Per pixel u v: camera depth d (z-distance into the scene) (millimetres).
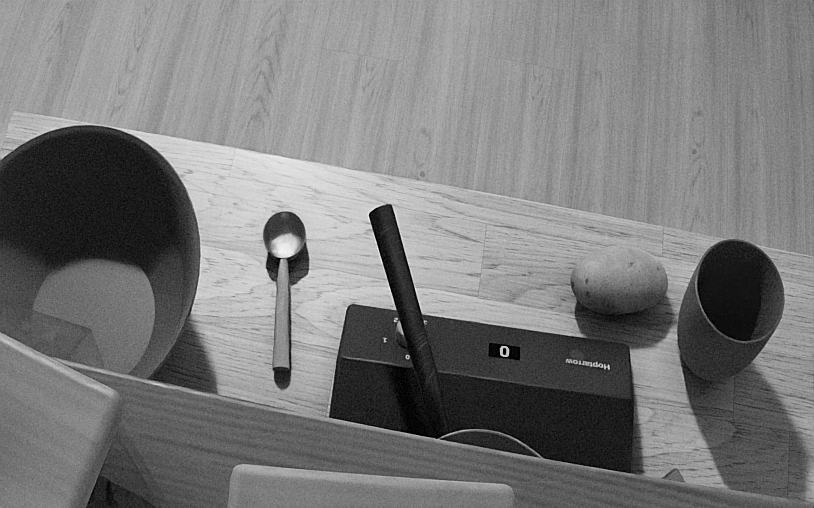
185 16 2304
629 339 1036
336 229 1078
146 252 1043
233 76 2243
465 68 2257
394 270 884
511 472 457
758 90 2252
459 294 1052
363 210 1086
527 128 2202
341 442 462
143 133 1119
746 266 959
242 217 1082
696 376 1021
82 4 2317
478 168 2163
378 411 944
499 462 459
